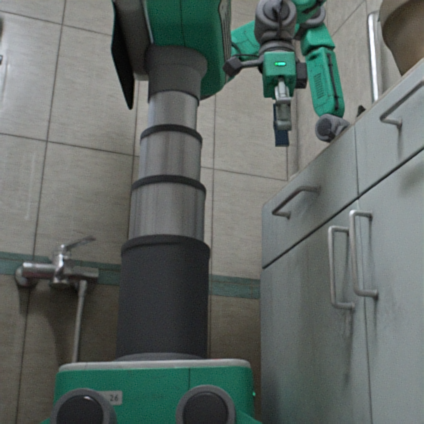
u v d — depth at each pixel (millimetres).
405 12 1409
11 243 2138
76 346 2051
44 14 2460
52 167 2281
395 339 1161
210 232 2448
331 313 1345
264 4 1406
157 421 1274
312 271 1435
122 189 2361
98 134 2393
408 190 1199
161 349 1363
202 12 1576
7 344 2031
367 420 1189
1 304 2063
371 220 1280
